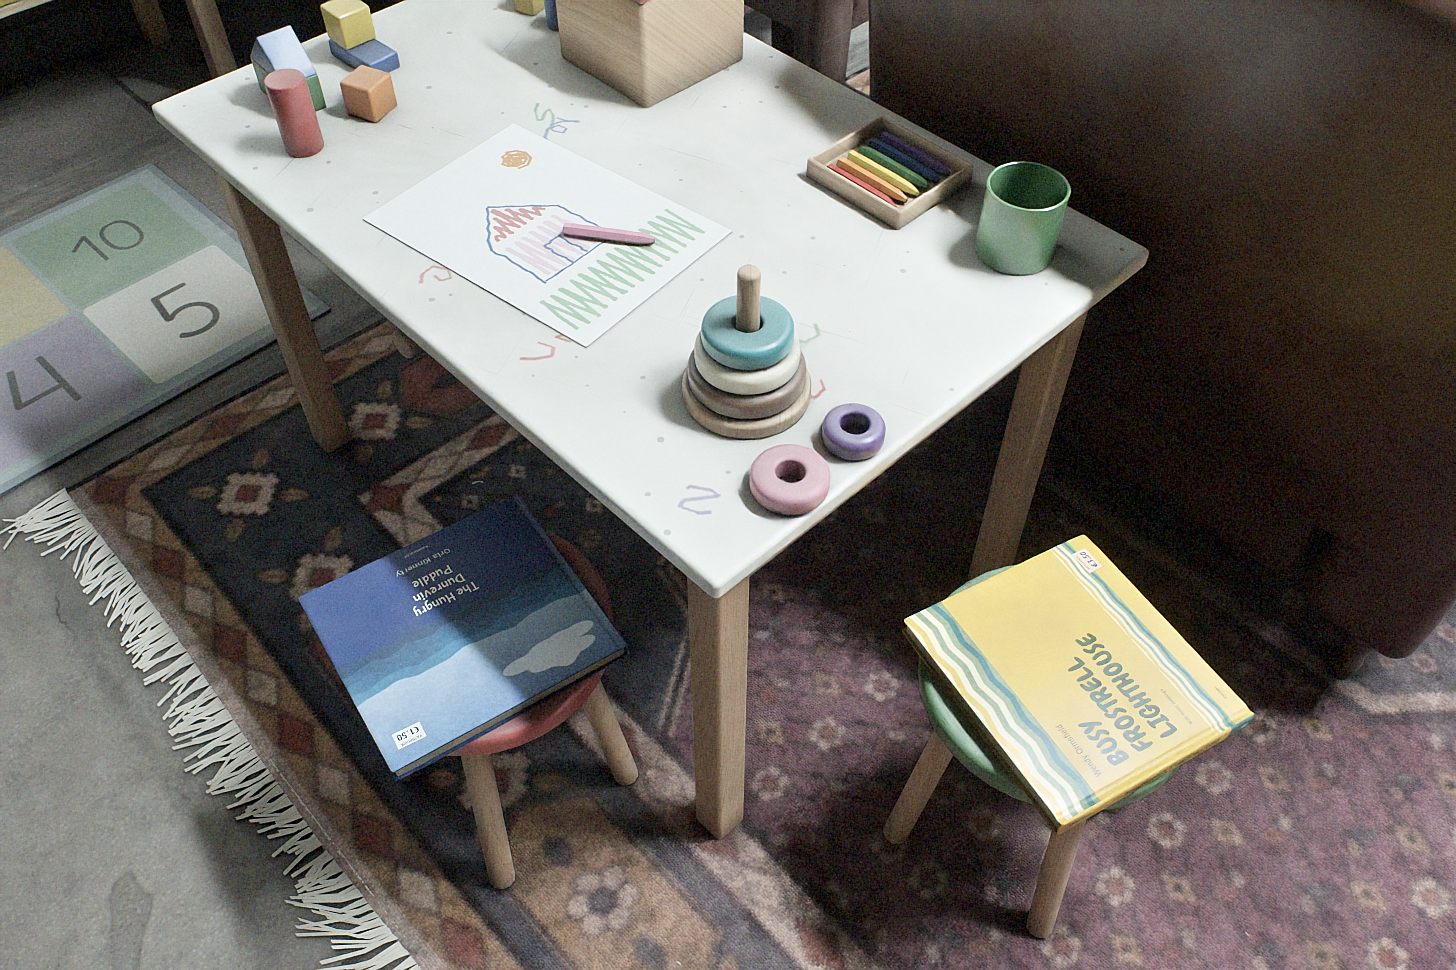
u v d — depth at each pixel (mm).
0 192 2125
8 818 1372
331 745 1428
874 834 1358
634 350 1083
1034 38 1159
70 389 1804
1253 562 1604
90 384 1811
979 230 1151
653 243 1177
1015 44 1183
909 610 1554
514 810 1376
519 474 1701
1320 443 1226
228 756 1420
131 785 1399
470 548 1206
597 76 1364
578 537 1629
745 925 1292
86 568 1595
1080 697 1097
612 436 1016
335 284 1968
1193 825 1366
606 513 1656
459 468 1708
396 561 1195
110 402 1787
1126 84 1112
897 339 1093
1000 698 1096
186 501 1668
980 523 1646
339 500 1670
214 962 1269
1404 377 1097
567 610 1158
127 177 2144
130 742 1434
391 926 1289
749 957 1270
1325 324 1124
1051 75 1172
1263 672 1495
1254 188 1084
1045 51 1159
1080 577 1183
